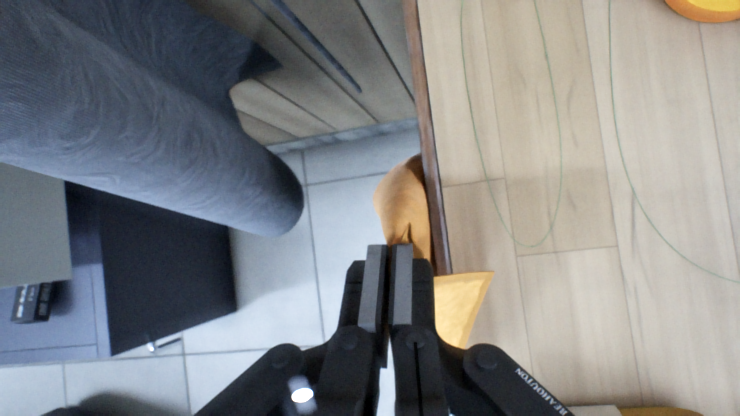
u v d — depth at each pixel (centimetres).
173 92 34.4
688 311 20.9
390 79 73.6
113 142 28.3
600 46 22.0
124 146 29.1
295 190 56.4
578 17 22.3
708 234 20.7
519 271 22.7
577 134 22.2
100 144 27.6
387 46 60.6
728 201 20.6
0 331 86.5
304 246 116.4
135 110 29.0
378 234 111.6
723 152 20.6
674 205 21.1
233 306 119.5
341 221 114.0
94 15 37.4
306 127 97.3
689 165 21.0
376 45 59.9
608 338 21.6
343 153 114.3
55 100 23.8
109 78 26.9
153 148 31.3
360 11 50.4
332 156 115.0
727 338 20.5
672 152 21.1
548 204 22.4
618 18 21.8
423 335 12.7
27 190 67.5
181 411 124.4
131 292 86.6
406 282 14.5
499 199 23.0
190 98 38.0
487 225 23.1
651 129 21.4
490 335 23.0
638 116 21.5
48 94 23.4
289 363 12.6
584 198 22.0
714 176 20.7
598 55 22.0
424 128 24.0
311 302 115.6
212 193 40.2
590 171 22.0
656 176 21.3
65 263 71.9
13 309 79.7
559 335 22.2
